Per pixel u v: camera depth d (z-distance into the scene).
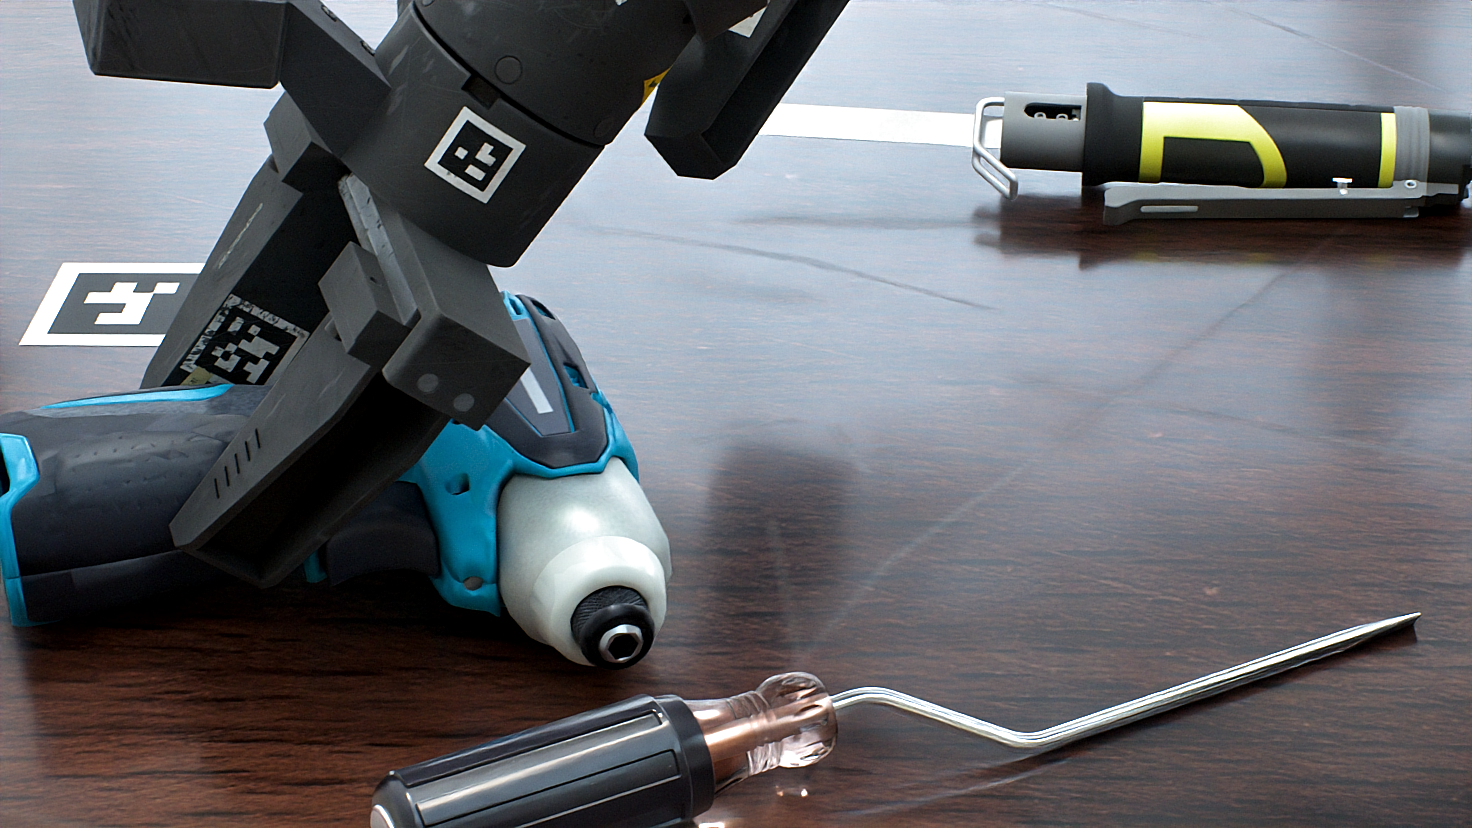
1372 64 1.003
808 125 0.929
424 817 0.613
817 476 0.780
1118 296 0.863
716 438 0.798
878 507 0.766
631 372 0.830
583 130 0.684
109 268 0.892
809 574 0.740
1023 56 1.015
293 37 0.666
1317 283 0.867
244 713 0.694
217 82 0.659
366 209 0.700
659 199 0.925
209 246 0.904
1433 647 0.706
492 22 0.671
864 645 0.712
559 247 0.898
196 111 0.991
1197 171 0.909
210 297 0.748
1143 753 0.673
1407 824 0.648
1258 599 0.726
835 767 0.671
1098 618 0.720
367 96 0.681
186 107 0.994
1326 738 0.676
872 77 1.002
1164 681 0.697
